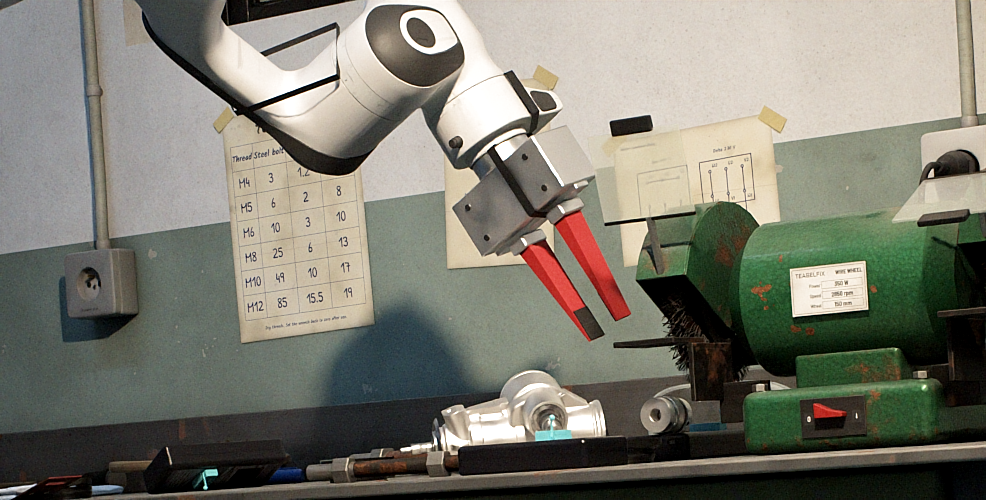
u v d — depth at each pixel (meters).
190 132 2.962
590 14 2.639
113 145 3.033
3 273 3.150
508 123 2.160
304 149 2.148
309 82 2.129
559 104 2.237
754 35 2.531
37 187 3.108
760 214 2.537
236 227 2.929
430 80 2.103
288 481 2.666
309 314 2.874
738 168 2.548
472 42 2.175
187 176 2.968
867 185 2.469
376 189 2.811
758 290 1.997
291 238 2.883
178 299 2.987
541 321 2.696
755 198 2.539
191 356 2.981
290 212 2.882
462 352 2.757
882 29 2.451
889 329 1.947
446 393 2.772
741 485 1.828
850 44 2.471
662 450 2.160
